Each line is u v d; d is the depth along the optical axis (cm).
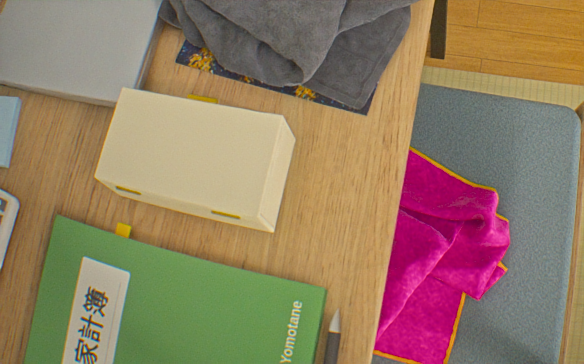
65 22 58.9
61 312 44.5
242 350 43.8
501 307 73.3
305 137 54.4
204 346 43.9
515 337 71.2
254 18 54.1
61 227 48.5
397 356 70.3
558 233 77.7
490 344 70.9
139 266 47.0
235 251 49.5
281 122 49.6
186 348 43.7
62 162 53.3
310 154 53.7
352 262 49.0
